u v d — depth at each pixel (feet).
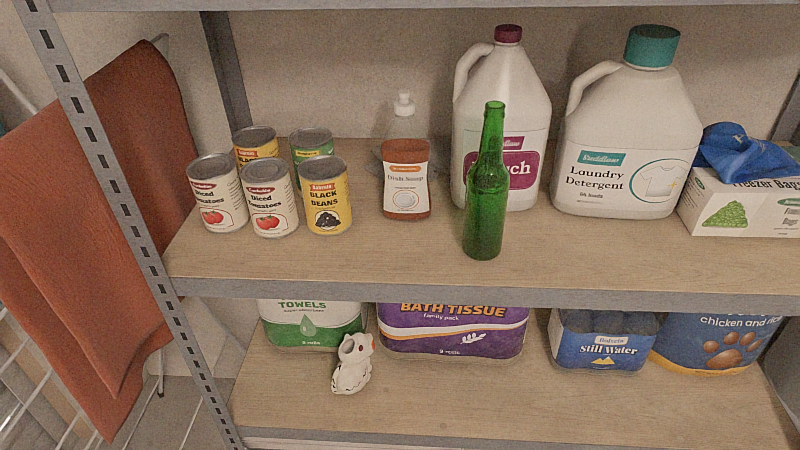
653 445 3.159
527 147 2.548
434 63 3.250
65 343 2.349
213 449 5.017
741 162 2.430
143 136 2.586
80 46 3.351
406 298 2.459
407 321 3.431
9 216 1.797
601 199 2.661
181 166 3.065
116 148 2.407
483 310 3.292
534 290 2.362
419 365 3.684
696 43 3.057
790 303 2.296
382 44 3.198
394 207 2.724
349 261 2.533
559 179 2.696
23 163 1.904
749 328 3.197
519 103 2.430
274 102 3.505
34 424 4.614
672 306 2.362
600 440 3.195
